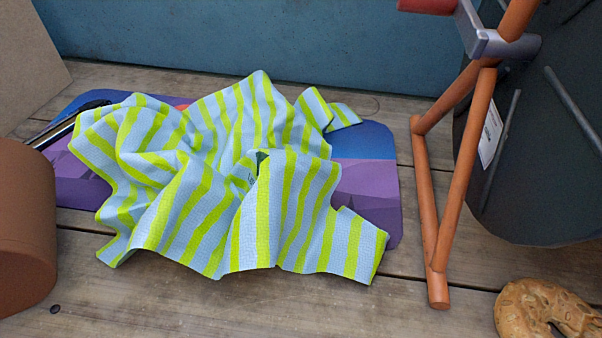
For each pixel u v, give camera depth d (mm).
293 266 304
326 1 425
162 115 350
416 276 309
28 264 241
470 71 276
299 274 306
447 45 444
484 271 316
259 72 419
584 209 172
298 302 289
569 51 202
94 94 477
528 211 218
